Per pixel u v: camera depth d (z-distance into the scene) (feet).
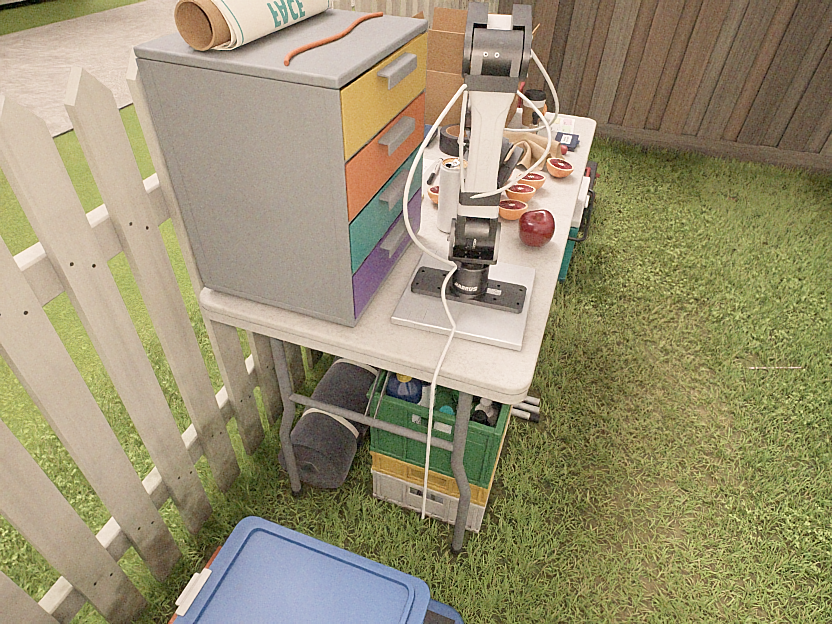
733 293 7.089
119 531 3.405
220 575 2.895
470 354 2.722
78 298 2.603
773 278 7.309
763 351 6.227
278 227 2.536
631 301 6.892
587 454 5.065
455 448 3.373
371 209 2.603
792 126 9.410
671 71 9.544
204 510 4.207
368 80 2.210
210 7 2.049
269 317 2.895
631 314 6.689
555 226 3.725
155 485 3.649
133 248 2.855
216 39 2.102
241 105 2.181
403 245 3.274
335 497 4.643
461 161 2.529
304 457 4.443
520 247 3.506
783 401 5.584
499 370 2.642
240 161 2.365
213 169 2.448
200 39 2.185
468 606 3.991
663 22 9.106
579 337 6.253
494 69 2.331
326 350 2.874
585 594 4.090
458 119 4.980
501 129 2.474
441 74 4.777
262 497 4.623
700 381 5.828
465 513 3.842
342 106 2.050
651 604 4.052
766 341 6.242
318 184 2.296
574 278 7.106
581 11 9.407
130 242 2.825
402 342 2.775
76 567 3.040
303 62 2.093
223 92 2.172
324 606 2.815
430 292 2.986
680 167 9.966
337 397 4.730
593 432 5.238
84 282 2.613
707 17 8.864
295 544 3.063
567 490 4.754
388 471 4.285
